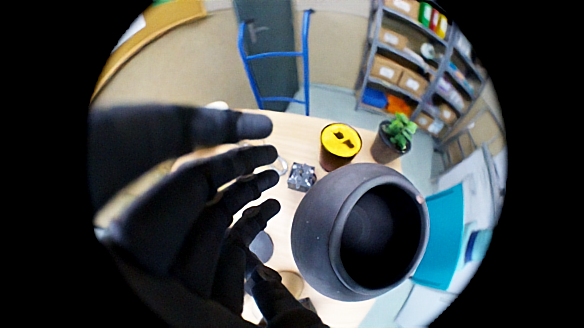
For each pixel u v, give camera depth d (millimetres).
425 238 62
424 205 79
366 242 189
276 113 401
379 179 101
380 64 793
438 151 971
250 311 124
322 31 901
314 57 1279
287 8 569
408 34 418
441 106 722
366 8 411
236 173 53
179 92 289
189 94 340
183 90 303
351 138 228
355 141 224
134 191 160
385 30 511
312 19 774
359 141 222
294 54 381
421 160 1003
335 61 1239
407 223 134
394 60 793
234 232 54
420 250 59
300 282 158
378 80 937
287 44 922
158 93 200
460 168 396
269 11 444
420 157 1023
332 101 1525
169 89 239
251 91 746
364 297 56
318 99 1560
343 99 1542
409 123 171
